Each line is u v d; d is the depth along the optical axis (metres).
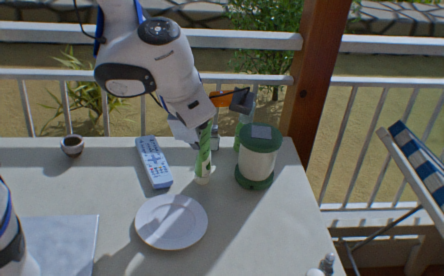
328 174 1.615
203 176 1.075
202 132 1.001
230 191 1.085
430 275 1.838
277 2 2.524
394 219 1.624
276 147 1.025
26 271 0.783
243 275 0.898
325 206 1.728
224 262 0.919
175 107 0.830
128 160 1.139
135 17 0.822
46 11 2.972
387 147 1.243
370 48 1.303
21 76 1.234
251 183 1.081
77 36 1.176
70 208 0.994
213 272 0.897
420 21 3.360
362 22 3.295
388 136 1.262
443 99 1.469
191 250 0.935
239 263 0.920
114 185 1.064
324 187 1.654
